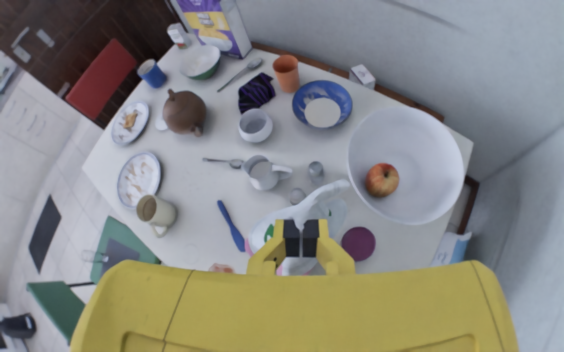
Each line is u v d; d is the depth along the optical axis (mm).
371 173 520
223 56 846
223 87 786
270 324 83
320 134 674
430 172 564
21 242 1697
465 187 1246
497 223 806
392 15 699
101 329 72
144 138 779
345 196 607
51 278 1483
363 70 852
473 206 1133
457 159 503
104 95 1041
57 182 1821
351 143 555
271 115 719
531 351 293
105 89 1032
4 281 1509
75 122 2009
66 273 1475
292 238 134
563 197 435
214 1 583
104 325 74
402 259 532
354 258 441
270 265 117
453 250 846
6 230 1473
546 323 300
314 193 156
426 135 572
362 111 678
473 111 822
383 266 535
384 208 538
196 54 810
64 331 497
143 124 781
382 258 542
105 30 1025
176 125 653
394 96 1015
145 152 734
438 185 538
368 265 543
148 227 664
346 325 81
